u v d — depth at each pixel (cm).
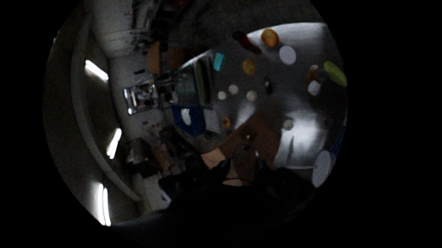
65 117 42.6
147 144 451.3
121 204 68.8
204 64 71.3
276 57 29.4
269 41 25.5
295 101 26.3
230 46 48.2
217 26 127.7
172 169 292.3
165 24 222.1
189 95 103.1
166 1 148.3
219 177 6.4
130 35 254.7
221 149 26.1
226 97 62.6
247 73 44.4
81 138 77.1
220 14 111.6
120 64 398.5
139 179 230.1
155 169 268.1
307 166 13.9
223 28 120.7
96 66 199.3
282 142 33.5
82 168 41.5
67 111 50.8
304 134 21.9
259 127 37.5
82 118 87.3
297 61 21.0
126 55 410.0
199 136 280.5
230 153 25.6
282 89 31.3
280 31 21.8
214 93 71.2
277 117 35.8
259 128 37.1
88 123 99.7
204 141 263.4
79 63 72.9
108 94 328.3
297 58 20.4
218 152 26.6
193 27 174.6
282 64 28.0
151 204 134.6
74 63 62.1
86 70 130.0
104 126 213.1
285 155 31.0
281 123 34.0
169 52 199.3
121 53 361.7
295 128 26.9
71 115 61.9
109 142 209.1
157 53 114.6
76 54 60.1
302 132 23.1
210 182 5.7
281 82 31.0
